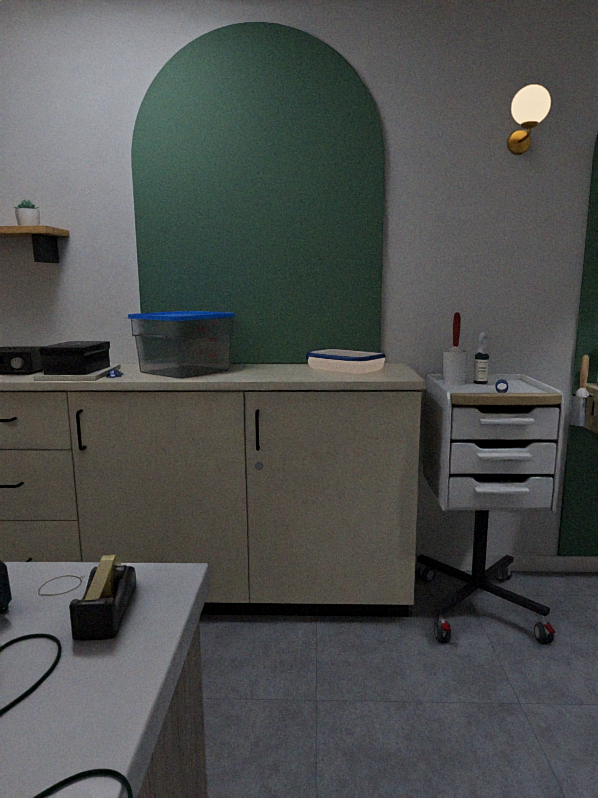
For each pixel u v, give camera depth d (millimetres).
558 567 2442
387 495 1972
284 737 1570
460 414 1847
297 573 2041
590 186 2140
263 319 2262
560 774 1446
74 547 2048
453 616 2129
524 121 1996
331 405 1915
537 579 2387
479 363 2092
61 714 648
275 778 1440
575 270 2207
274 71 2081
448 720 1626
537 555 2440
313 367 2148
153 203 2187
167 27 2082
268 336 2275
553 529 2421
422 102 2105
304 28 2068
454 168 2147
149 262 2232
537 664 1860
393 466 1950
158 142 2143
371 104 2093
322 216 2177
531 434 1853
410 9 2045
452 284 2232
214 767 1474
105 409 1942
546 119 2104
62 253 2255
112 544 2041
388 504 1978
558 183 2146
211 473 1976
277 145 2132
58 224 2233
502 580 2349
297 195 2165
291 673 1826
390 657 1900
